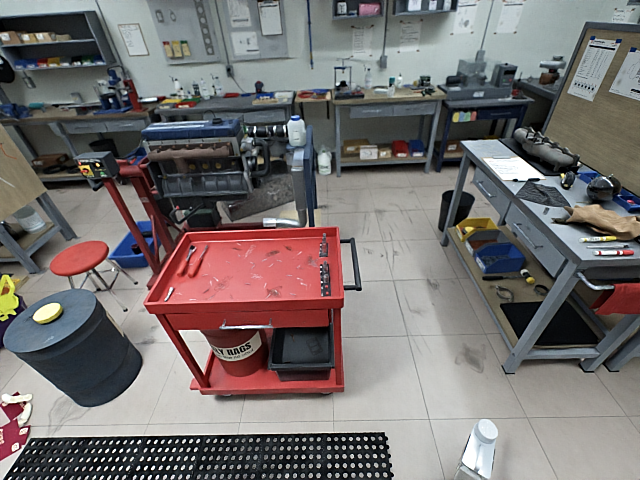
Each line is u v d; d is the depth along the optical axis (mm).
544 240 1345
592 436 1431
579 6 3135
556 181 1575
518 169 1694
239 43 3313
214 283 1240
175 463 1420
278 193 3163
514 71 3126
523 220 1486
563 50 3379
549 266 1320
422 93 3135
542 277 1979
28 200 2495
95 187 1950
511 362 1629
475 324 1952
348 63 3465
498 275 2013
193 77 3560
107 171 1802
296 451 1433
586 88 1683
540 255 1374
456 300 2115
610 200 1408
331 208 3160
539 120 3856
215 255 1384
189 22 3199
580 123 1732
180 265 1302
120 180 2148
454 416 1529
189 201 2205
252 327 1119
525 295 1868
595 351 1576
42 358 1356
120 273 2521
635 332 1630
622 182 1497
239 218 3072
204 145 1927
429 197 3235
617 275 1271
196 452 1451
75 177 3703
